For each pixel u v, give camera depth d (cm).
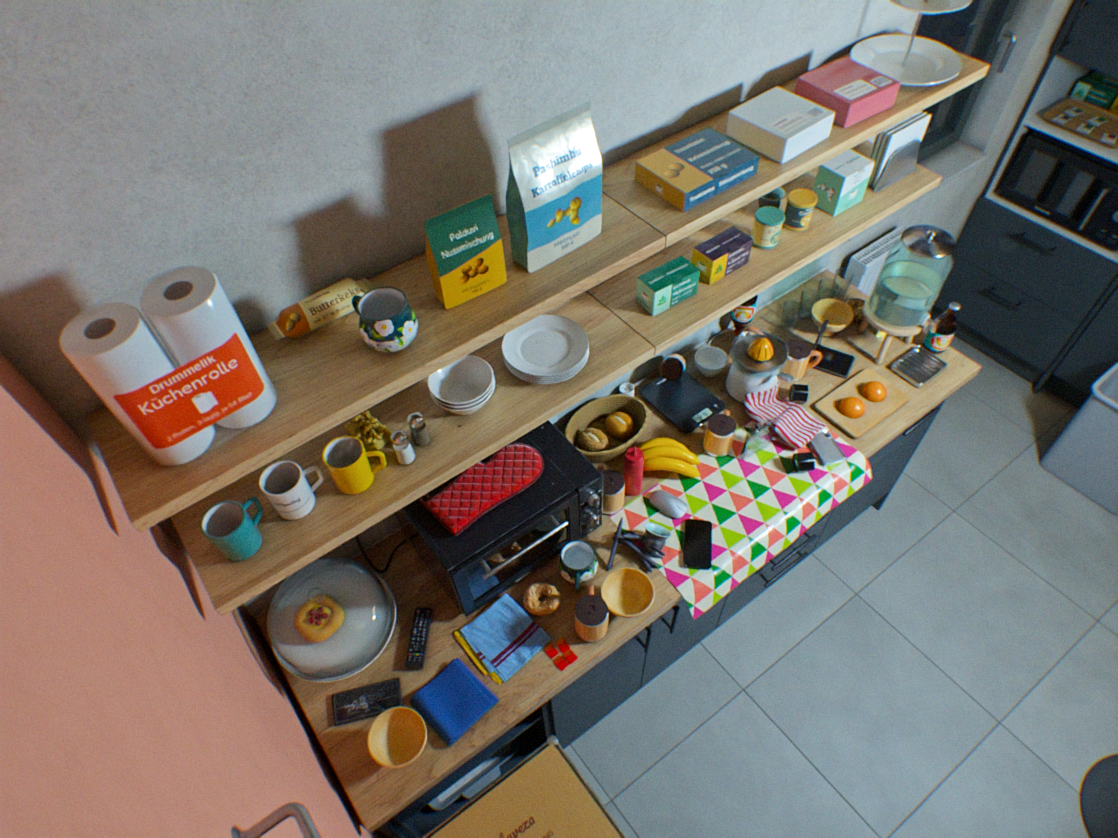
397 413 162.1
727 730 250.7
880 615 272.9
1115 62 243.9
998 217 303.3
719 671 263.4
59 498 94.2
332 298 131.3
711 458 211.2
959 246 324.5
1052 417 324.5
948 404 332.2
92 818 54.5
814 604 276.9
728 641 270.0
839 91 164.5
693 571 189.6
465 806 163.6
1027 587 276.2
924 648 264.1
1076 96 283.8
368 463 147.3
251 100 108.1
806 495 201.6
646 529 190.2
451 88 126.7
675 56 153.2
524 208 128.5
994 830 227.6
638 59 147.7
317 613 173.6
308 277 134.0
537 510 173.7
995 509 297.6
